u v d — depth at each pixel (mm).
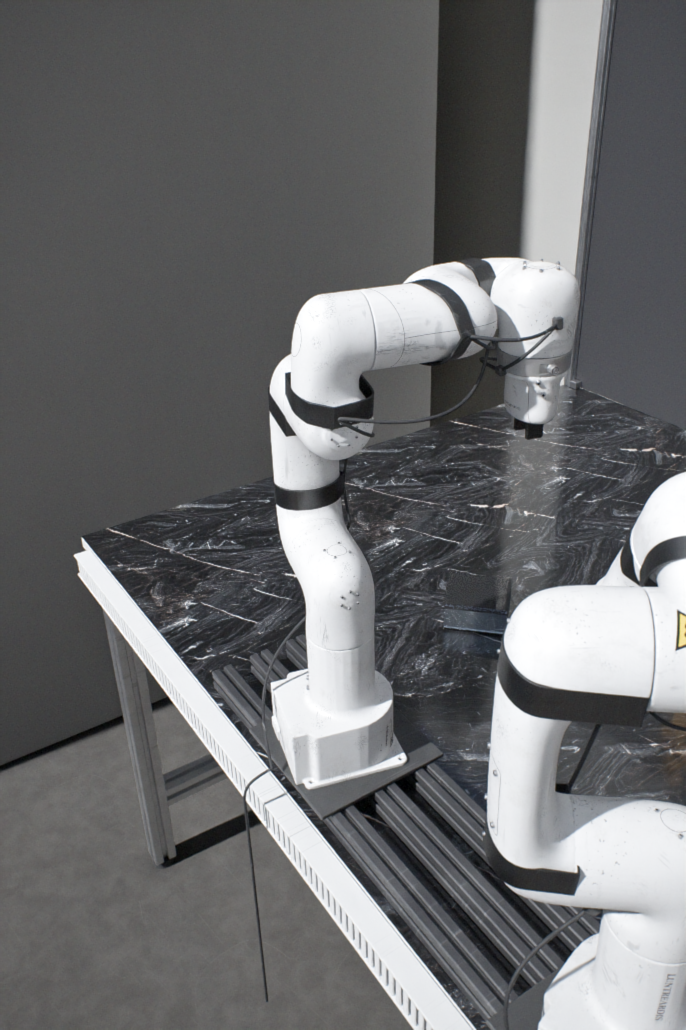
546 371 951
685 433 1996
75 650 2346
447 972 921
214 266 2123
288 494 1075
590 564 1560
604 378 2166
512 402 992
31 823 2214
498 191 2572
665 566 605
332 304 865
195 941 1927
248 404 2325
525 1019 845
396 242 2368
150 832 2019
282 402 967
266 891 2026
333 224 2247
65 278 1952
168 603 1496
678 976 709
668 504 614
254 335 2253
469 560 1581
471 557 1589
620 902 674
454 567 1564
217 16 1905
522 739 603
